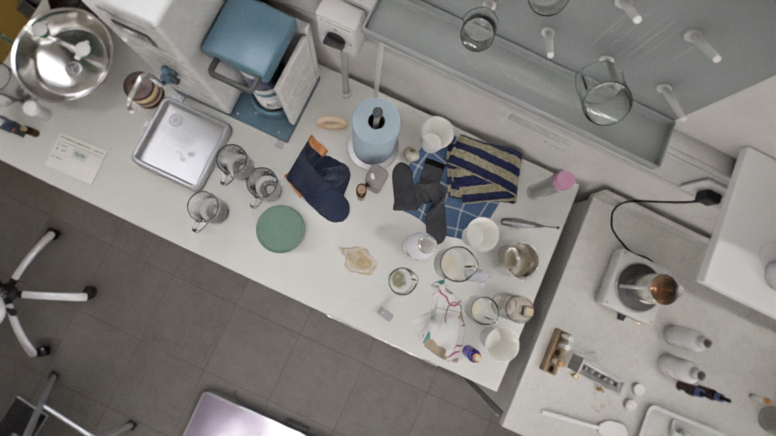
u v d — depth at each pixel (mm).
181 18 849
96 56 1217
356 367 2108
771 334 1323
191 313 2091
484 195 1296
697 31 609
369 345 2123
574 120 830
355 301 1261
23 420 1767
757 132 786
